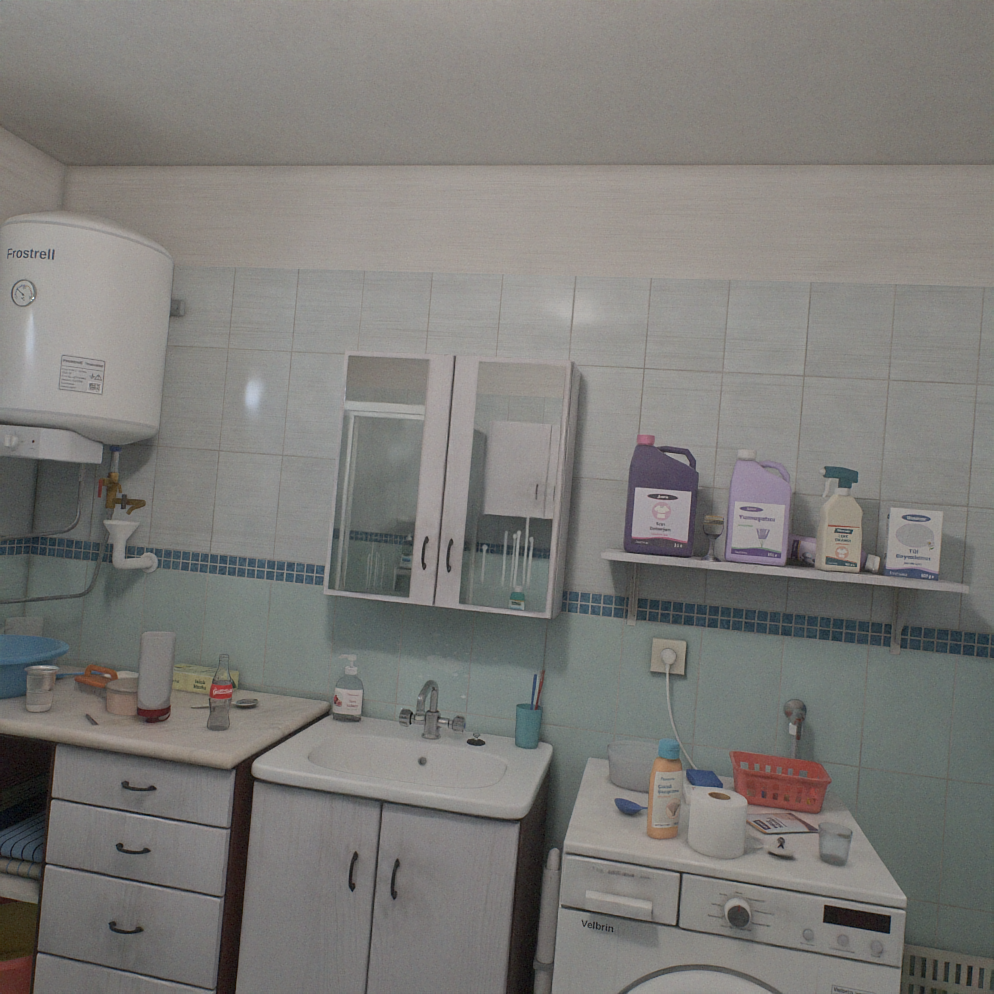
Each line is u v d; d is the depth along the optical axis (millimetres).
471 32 1605
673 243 2119
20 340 1981
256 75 1843
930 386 1986
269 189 2351
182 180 2407
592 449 2143
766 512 1890
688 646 2078
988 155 1930
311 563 2287
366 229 2288
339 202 2307
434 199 2251
